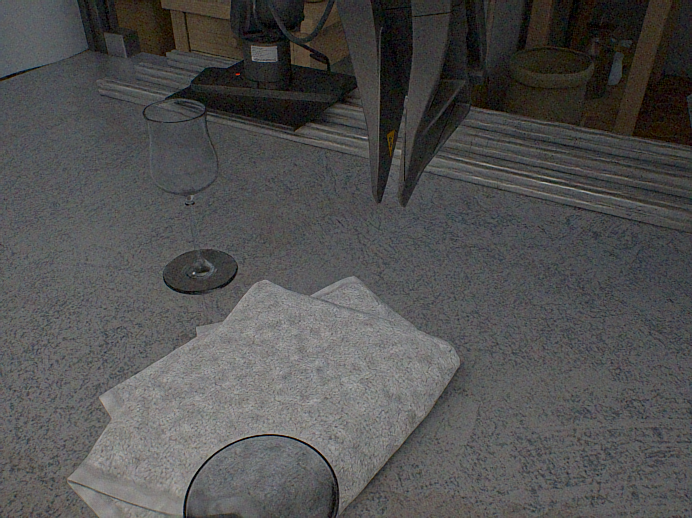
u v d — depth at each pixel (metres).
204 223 0.626
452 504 0.375
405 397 0.399
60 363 0.467
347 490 0.361
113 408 0.415
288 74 0.836
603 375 0.462
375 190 0.367
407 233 0.615
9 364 0.466
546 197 0.666
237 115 0.783
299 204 0.658
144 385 0.411
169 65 1.008
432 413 0.431
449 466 0.396
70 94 0.901
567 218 0.639
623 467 0.398
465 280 0.553
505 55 2.608
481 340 0.491
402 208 0.653
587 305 0.527
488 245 0.599
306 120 0.776
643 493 0.383
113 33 1.020
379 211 0.648
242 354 0.430
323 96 0.817
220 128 0.813
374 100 0.350
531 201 0.667
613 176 0.697
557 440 0.414
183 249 0.589
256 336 0.444
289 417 0.376
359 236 0.609
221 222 0.628
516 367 0.467
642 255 0.587
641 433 0.419
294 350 0.432
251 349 0.434
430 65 0.331
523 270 0.566
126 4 1.938
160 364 0.443
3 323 0.503
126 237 0.604
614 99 2.832
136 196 0.668
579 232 0.618
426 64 0.332
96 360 0.470
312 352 0.426
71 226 0.619
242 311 0.464
